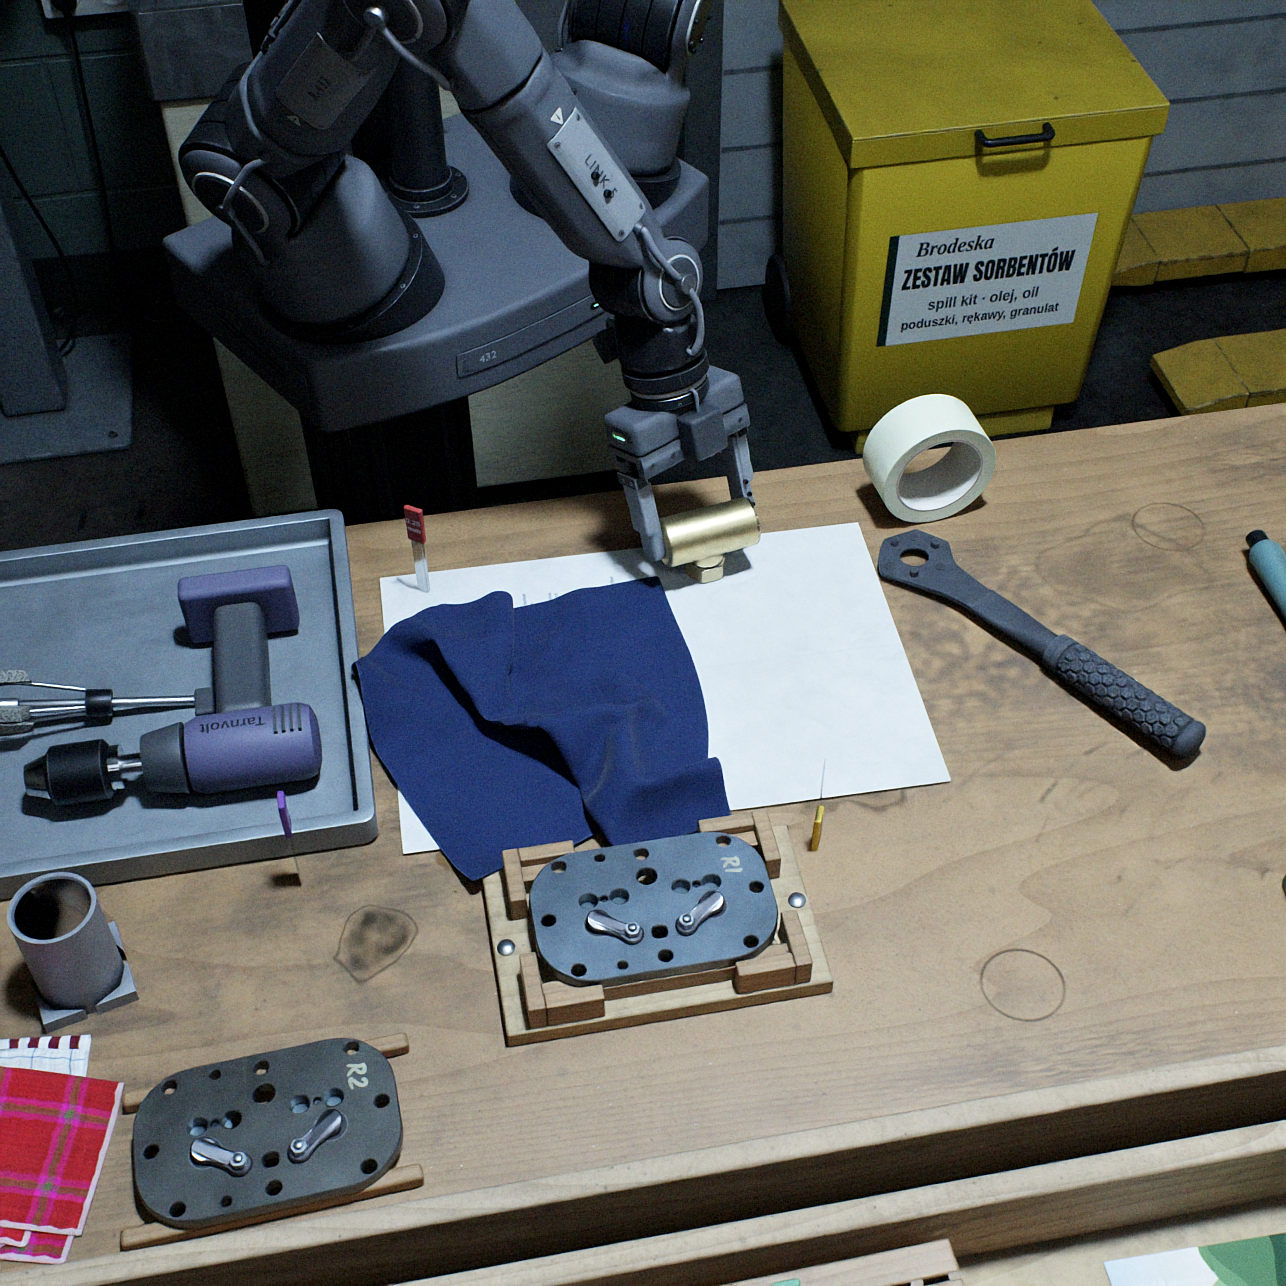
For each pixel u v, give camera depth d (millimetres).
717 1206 1102
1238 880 1297
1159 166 3242
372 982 1242
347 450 1968
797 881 1281
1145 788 1357
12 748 1387
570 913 1232
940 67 2591
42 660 1451
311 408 1571
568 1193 1058
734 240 3183
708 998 1214
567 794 1350
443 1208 1052
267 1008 1228
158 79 2201
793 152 2841
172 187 3071
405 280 1543
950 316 2739
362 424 1587
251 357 1622
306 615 1485
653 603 1491
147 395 3061
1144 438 1642
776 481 1604
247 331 1598
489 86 1194
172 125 2259
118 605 1494
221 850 1295
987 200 2585
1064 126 2510
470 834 1325
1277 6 3046
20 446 2952
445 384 1594
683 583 1509
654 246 1314
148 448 2964
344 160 1499
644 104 1622
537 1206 1056
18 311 2859
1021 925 1271
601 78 1619
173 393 3065
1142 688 1387
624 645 1453
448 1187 1136
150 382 3086
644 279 1335
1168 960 1250
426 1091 1183
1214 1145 1034
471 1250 1081
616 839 1302
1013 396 2895
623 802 1307
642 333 1381
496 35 1174
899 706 1412
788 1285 945
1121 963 1249
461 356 1581
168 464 2935
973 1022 1217
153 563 1527
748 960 1207
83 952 1182
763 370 3098
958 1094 1179
